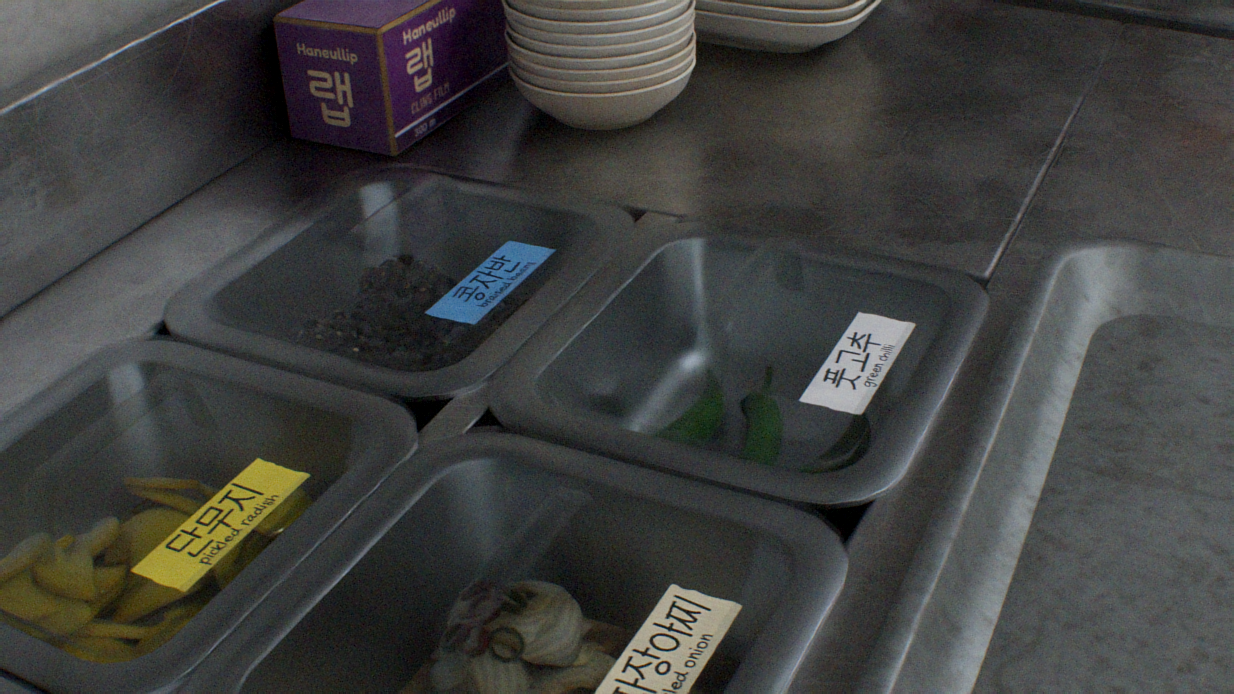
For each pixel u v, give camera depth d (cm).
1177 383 52.7
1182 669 40.1
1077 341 55.2
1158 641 41.2
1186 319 56.5
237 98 72.6
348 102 73.1
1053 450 49.5
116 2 66.4
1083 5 91.4
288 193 70.7
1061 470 48.6
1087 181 68.3
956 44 84.6
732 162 71.4
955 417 52.1
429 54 74.1
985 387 53.6
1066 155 70.9
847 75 80.8
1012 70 80.9
